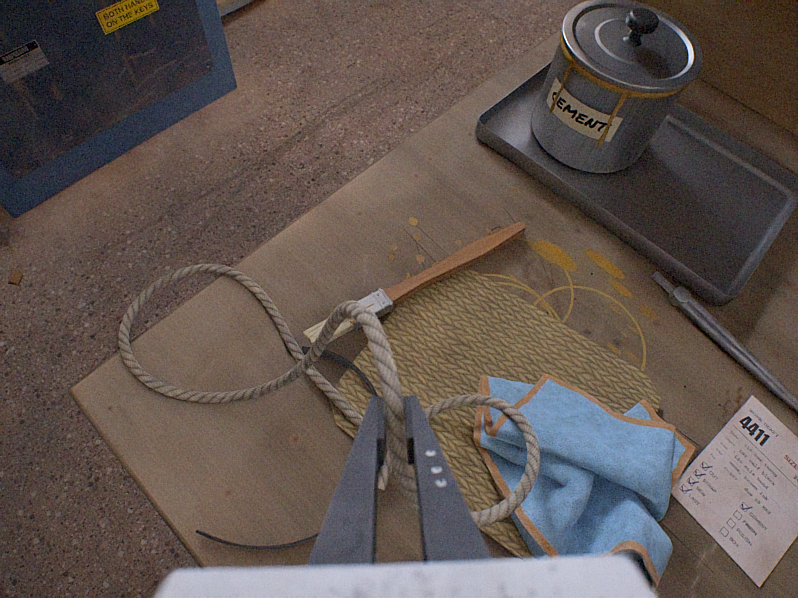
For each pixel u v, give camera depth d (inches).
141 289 52.39
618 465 11.26
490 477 12.70
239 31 73.53
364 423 6.45
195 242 55.52
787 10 17.41
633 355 14.70
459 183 17.52
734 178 18.32
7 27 42.90
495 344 14.48
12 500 42.01
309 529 12.06
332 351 14.29
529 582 2.57
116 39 50.86
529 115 19.26
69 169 56.61
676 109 19.24
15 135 49.44
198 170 60.44
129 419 13.06
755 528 12.52
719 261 16.46
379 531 12.12
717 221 17.28
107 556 40.49
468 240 16.38
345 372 13.83
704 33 19.85
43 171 54.39
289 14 76.10
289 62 70.72
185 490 12.31
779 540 12.40
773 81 19.14
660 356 14.77
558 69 16.19
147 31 52.75
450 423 13.31
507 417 12.26
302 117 65.61
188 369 13.80
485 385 13.58
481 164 18.01
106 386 13.44
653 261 16.21
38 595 38.81
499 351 14.38
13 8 42.32
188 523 11.96
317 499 12.40
